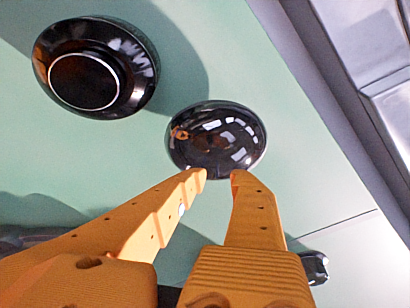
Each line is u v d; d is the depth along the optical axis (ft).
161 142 0.570
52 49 0.383
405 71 0.491
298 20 0.570
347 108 0.690
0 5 0.435
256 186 0.324
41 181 0.621
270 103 0.527
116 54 0.387
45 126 0.546
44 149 0.575
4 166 0.597
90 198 0.651
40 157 0.586
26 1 0.432
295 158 0.599
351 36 0.474
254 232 0.249
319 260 0.767
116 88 0.384
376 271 0.826
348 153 0.844
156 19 0.445
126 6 0.435
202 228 0.715
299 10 0.518
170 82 0.501
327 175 0.626
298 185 0.641
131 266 0.174
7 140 0.562
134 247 0.263
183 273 0.818
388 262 0.802
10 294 0.177
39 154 0.582
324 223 0.712
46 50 0.388
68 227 0.703
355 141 0.821
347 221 0.706
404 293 0.882
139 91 0.423
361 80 0.516
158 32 0.456
